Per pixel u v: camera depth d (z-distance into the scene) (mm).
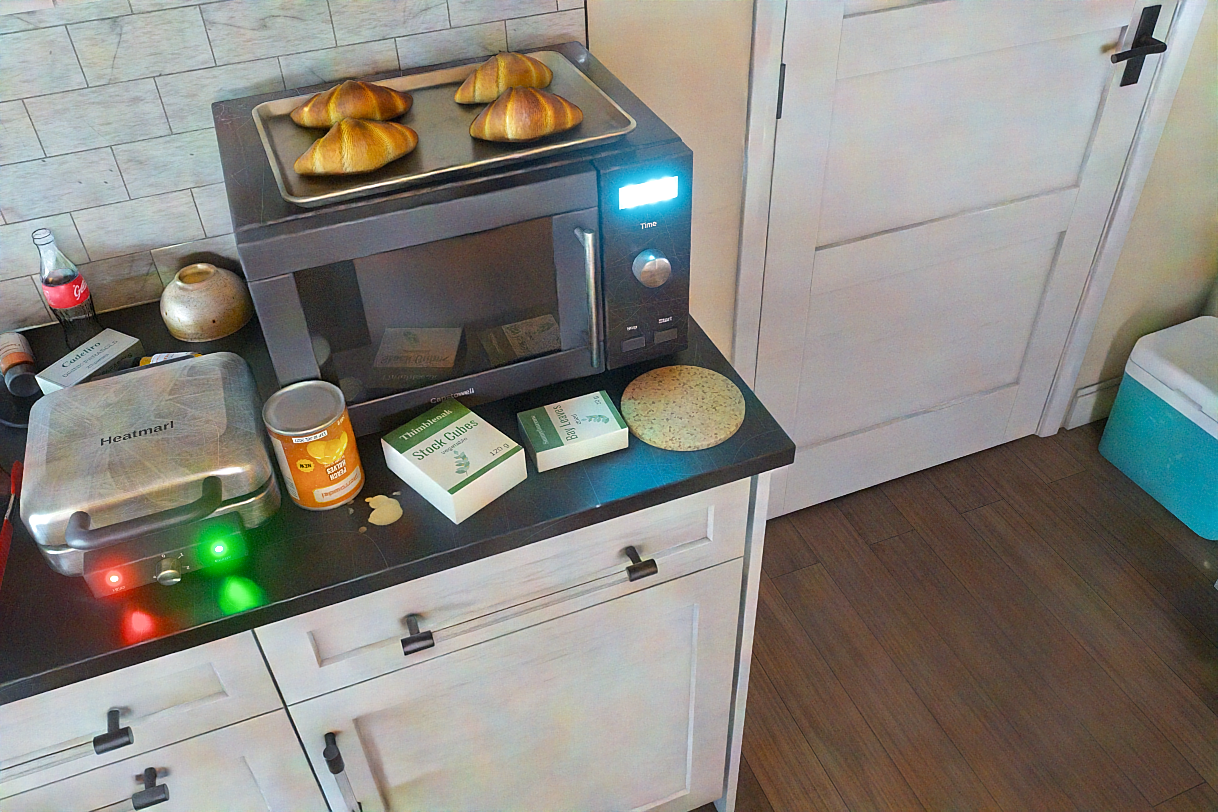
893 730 1852
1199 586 2091
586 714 1353
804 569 2161
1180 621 2022
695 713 1447
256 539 1034
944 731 1847
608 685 1330
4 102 1175
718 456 1112
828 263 1853
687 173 1083
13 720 963
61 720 997
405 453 1064
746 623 1354
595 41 1416
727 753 1588
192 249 1371
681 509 1151
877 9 1577
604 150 1071
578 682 1299
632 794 1540
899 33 1603
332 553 1016
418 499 1073
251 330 1331
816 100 1622
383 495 1079
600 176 1047
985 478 2362
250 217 978
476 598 1122
